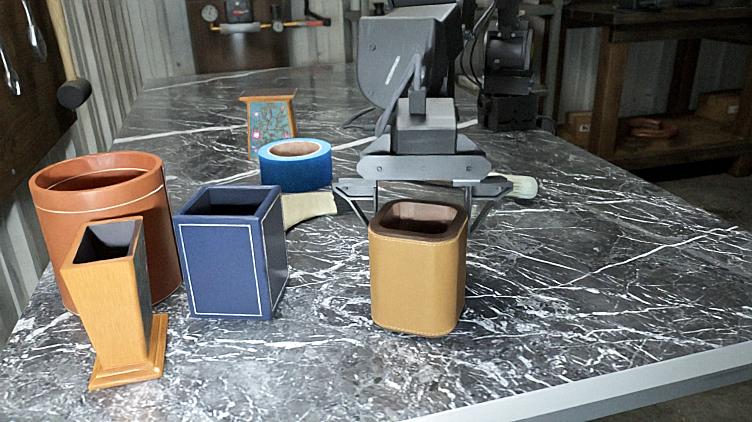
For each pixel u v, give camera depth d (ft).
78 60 5.424
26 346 1.682
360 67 1.425
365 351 1.616
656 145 9.458
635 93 11.161
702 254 2.064
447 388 1.467
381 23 1.391
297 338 1.682
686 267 1.984
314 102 4.469
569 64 10.549
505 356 1.577
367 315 1.780
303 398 1.450
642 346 1.596
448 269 1.562
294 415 1.396
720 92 10.986
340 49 9.409
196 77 5.631
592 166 2.948
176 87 5.202
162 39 8.635
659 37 8.434
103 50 6.511
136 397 1.470
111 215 1.686
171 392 1.484
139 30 8.489
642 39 8.376
